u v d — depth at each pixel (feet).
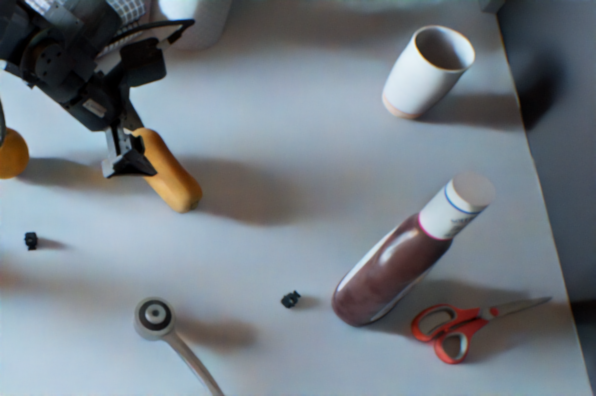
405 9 3.138
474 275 2.456
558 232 2.539
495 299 2.414
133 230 2.422
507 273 2.473
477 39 3.081
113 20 1.928
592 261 2.340
